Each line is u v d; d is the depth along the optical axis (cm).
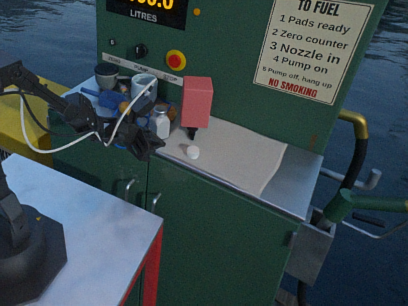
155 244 86.0
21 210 65.1
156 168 102.0
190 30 107.7
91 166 119.0
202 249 105.6
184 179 97.7
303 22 90.1
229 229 96.3
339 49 88.5
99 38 129.2
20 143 144.9
